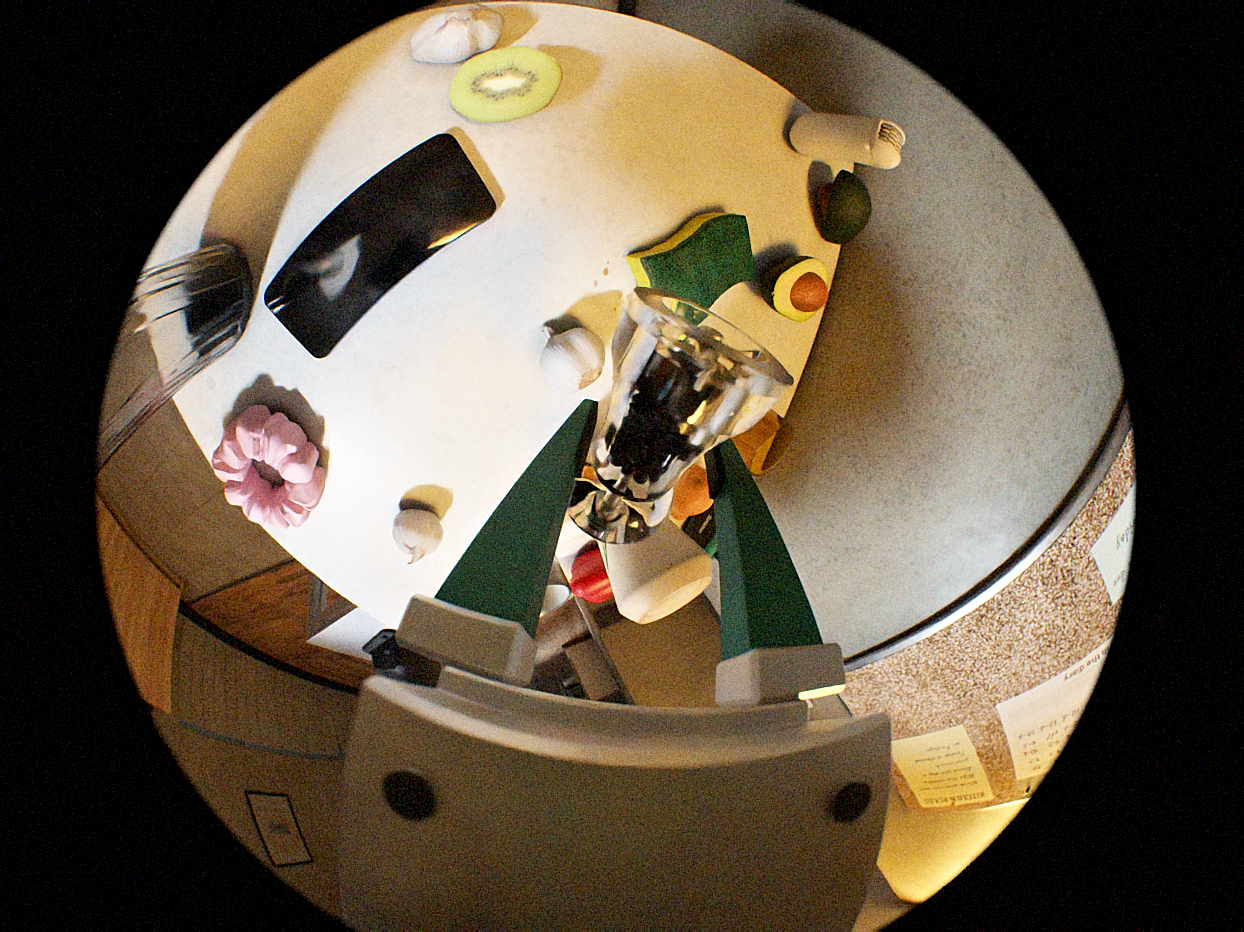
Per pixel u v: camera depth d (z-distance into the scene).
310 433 0.144
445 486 0.246
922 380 0.212
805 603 0.057
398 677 0.420
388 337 0.141
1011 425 0.110
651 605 0.168
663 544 0.181
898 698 0.262
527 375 0.214
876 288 0.218
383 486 0.210
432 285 0.134
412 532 0.219
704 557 0.180
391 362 0.153
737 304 0.245
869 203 0.123
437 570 0.317
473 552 0.059
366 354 0.139
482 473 0.257
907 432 0.254
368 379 0.150
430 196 0.088
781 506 0.515
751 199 0.161
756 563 0.064
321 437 0.151
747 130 0.103
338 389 0.140
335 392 0.140
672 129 0.101
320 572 0.221
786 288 0.202
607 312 0.204
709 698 1.586
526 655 0.050
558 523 0.075
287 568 0.838
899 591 0.297
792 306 0.220
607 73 0.054
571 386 0.193
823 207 0.163
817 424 0.391
